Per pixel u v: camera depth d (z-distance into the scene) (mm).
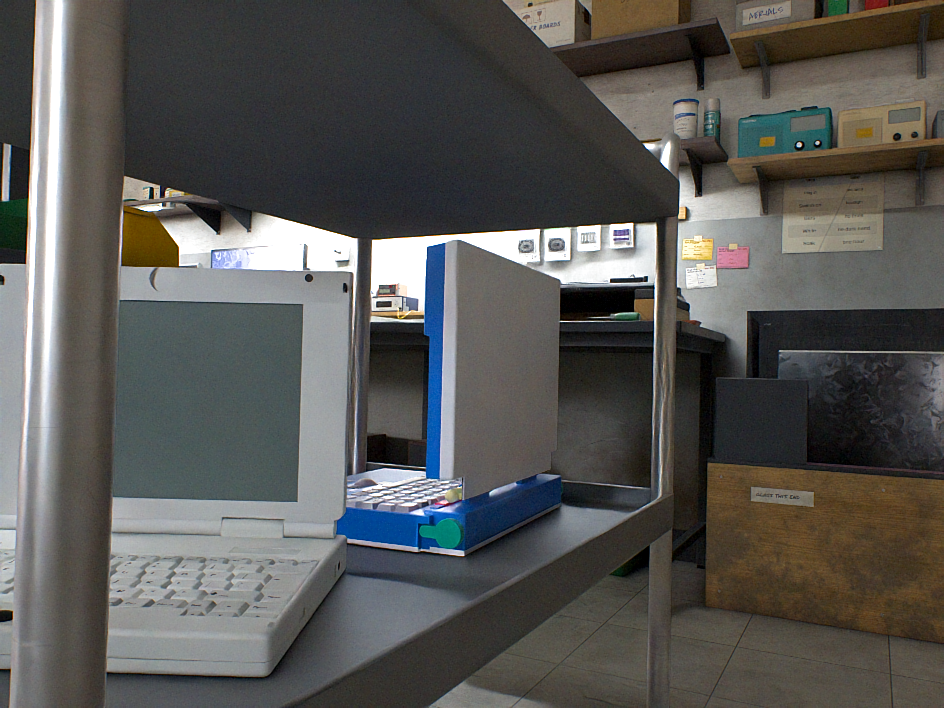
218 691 362
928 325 2110
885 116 2348
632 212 849
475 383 667
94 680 224
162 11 391
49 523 216
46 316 218
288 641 410
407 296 3287
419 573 580
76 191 220
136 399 571
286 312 571
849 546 2036
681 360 2753
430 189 764
